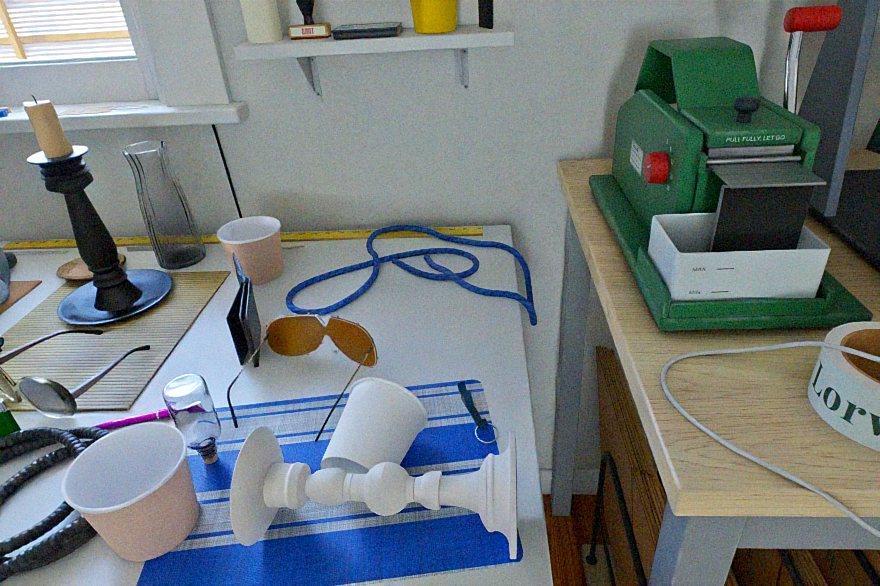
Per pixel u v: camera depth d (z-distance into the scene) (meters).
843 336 0.450
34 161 0.748
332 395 0.676
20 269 1.014
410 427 0.555
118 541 0.482
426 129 0.993
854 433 0.419
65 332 0.765
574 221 0.818
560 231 1.081
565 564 1.287
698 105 0.611
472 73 0.941
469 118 0.980
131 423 0.651
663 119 0.606
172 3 0.891
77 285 0.942
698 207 0.574
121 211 1.105
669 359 0.513
